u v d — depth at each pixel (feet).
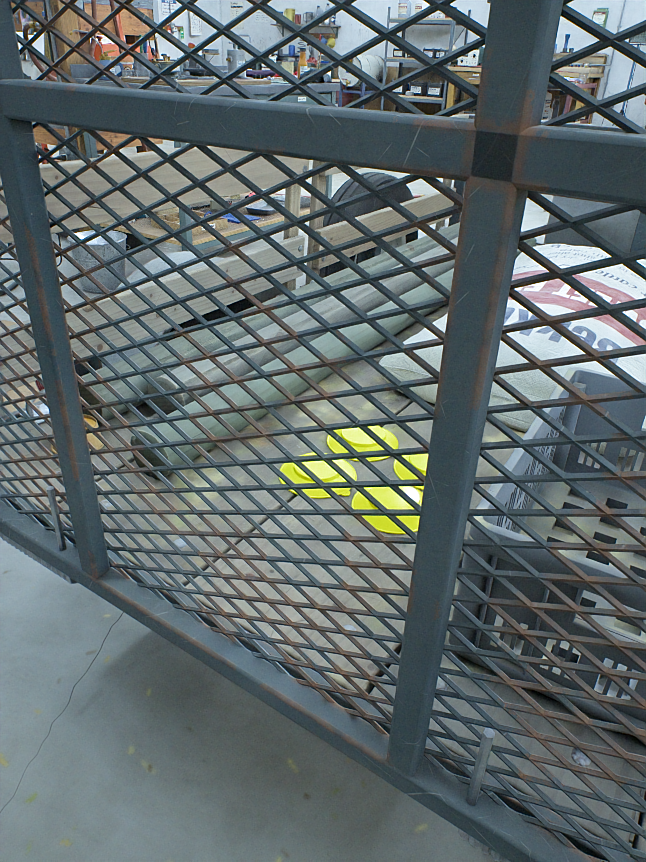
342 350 3.871
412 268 1.157
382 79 28.546
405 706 1.565
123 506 2.762
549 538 2.630
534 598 1.874
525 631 1.354
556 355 3.322
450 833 3.189
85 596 4.462
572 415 2.845
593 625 1.248
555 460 2.973
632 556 2.537
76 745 3.516
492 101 0.907
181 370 3.336
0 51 1.458
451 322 1.081
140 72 9.890
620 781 1.368
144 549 2.118
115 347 1.761
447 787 1.659
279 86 10.059
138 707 3.731
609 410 2.803
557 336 3.423
